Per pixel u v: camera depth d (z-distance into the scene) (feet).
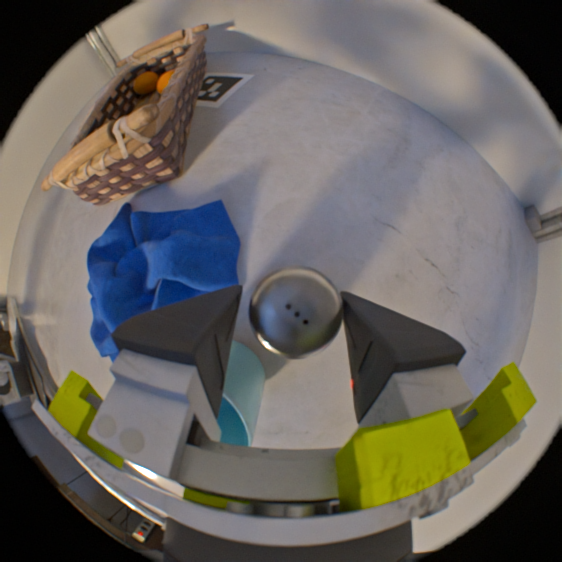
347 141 0.682
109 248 0.549
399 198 0.657
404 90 0.678
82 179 0.402
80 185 0.444
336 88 0.723
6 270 0.598
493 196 0.670
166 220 0.643
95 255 0.534
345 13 0.324
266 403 0.589
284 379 0.598
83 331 0.608
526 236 0.650
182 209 0.655
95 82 0.698
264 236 0.643
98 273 0.469
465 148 0.698
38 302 0.619
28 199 0.719
